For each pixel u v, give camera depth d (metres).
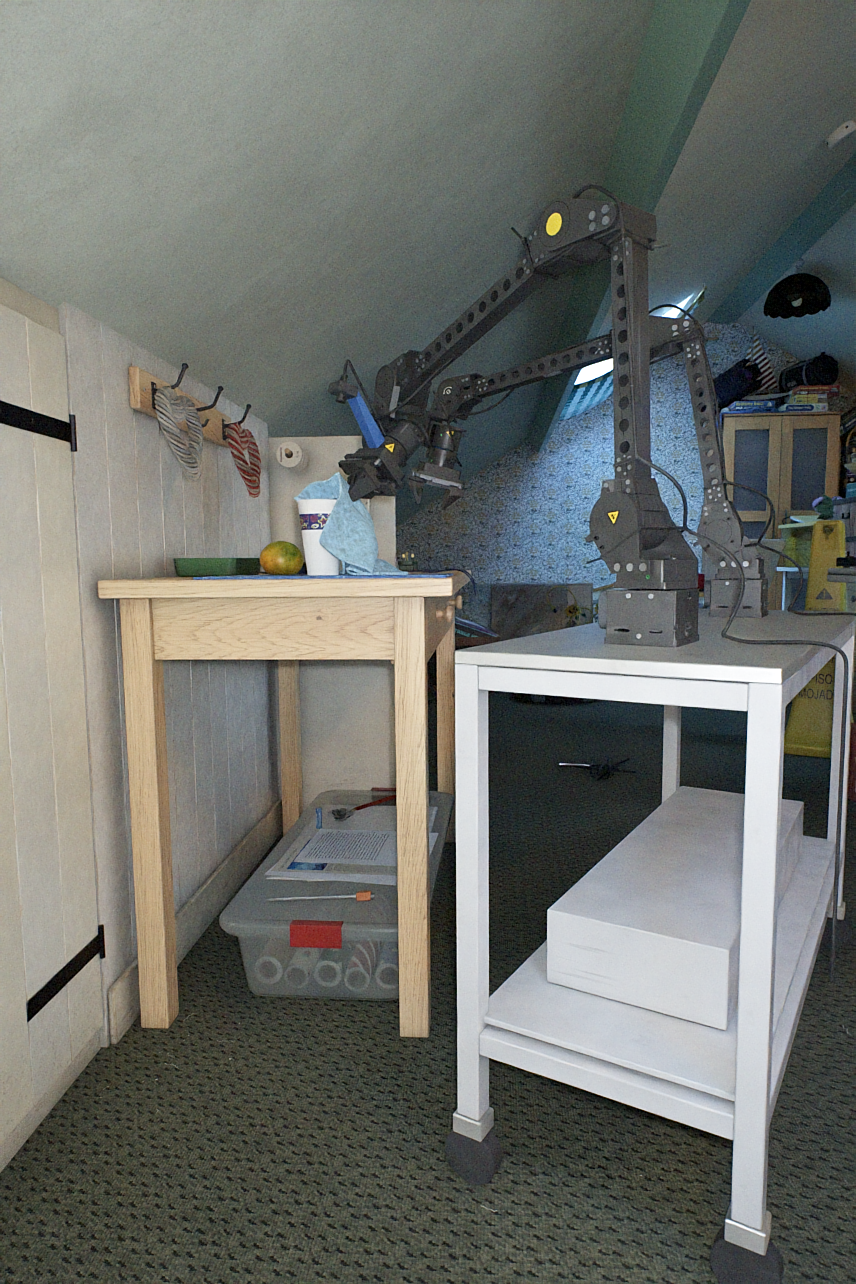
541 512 6.516
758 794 0.796
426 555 6.622
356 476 1.338
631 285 0.997
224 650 1.305
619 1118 1.142
